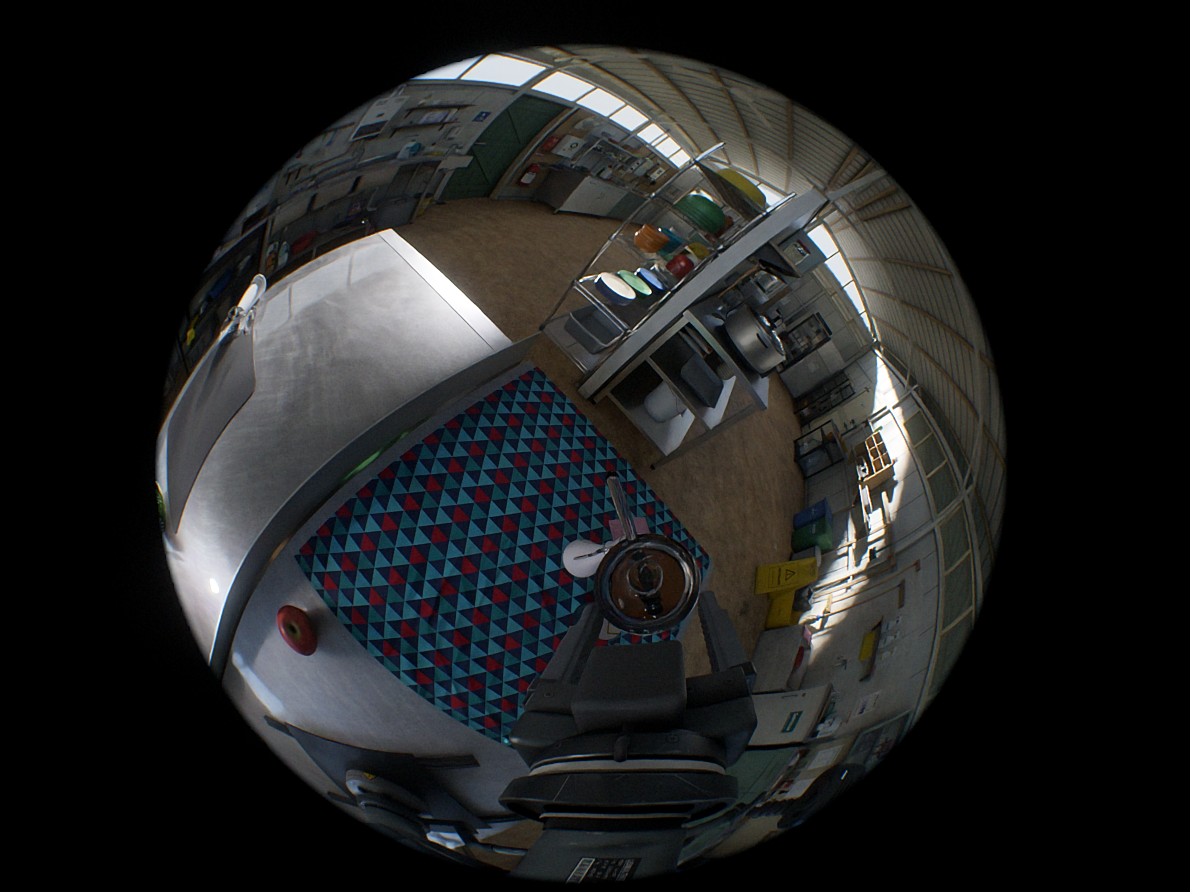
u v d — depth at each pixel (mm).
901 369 2778
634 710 60
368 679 230
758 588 2154
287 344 302
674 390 1608
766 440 3437
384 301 458
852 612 1607
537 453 519
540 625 403
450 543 387
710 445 2549
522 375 568
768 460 3235
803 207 549
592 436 598
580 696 67
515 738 65
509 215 2661
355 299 418
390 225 1598
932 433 1415
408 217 1684
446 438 442
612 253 3433
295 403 303
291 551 239
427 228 1877
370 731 171
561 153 2169
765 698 1385
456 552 387
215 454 140
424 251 1747
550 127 1532
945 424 1133
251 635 98
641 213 4766
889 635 888
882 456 2320
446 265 1804
